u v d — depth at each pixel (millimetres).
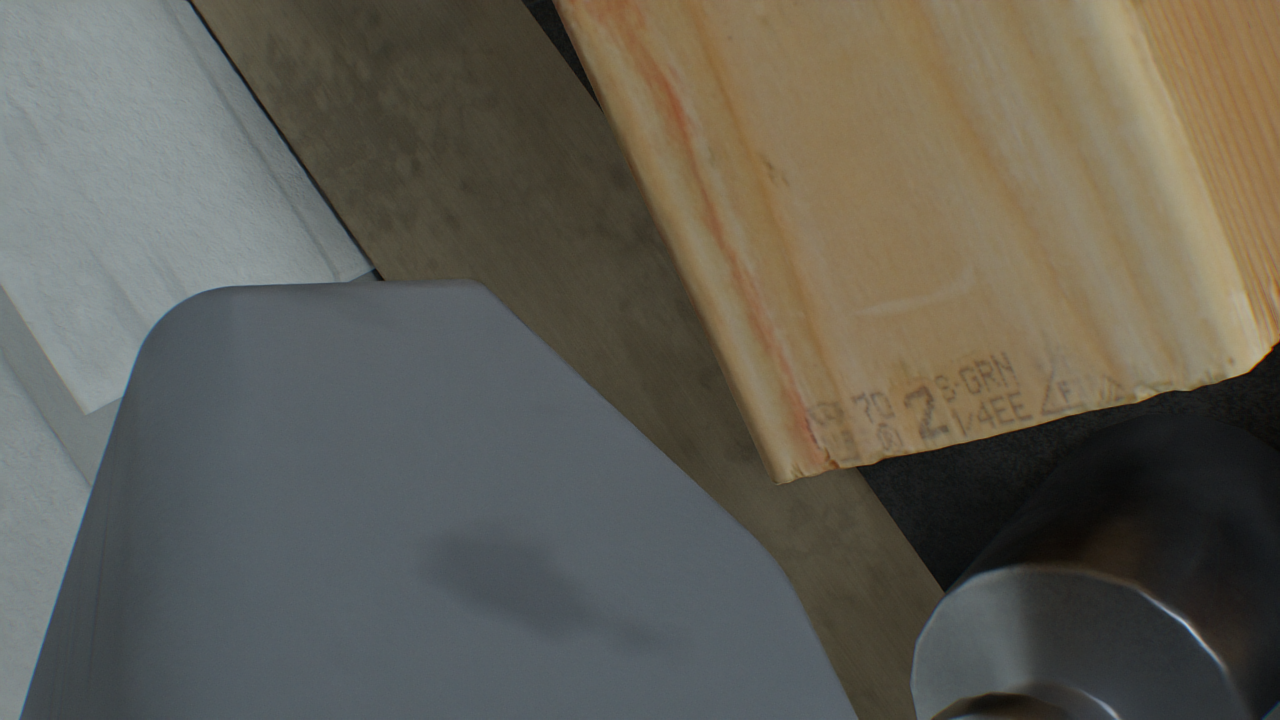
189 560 59
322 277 449
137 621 58
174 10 459
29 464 374
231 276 431
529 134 406
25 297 392
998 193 237
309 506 62
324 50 435
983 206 239
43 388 387
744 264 265
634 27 259
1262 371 317
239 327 73
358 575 59
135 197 424
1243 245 230
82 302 401
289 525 61
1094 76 223
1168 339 231
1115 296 233
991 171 236
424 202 435
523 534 65
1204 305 226
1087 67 223
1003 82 230
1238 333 226
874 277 253
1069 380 242
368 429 68
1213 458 313
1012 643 290
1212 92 236
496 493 67
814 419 269
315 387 70
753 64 250
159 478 64
